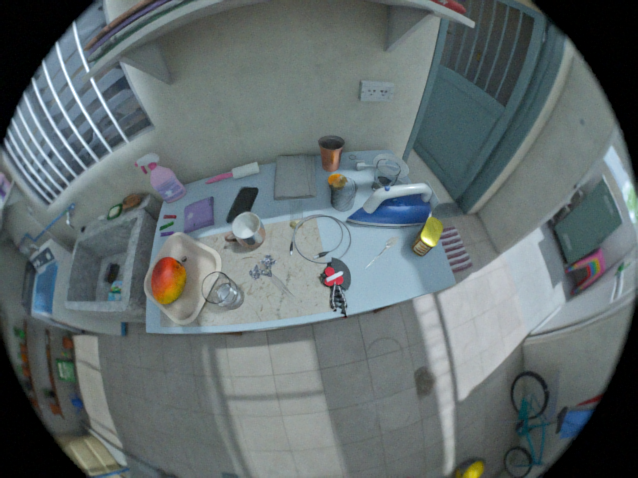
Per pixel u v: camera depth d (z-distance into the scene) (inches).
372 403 39.24
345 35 14.96
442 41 13.79
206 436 33.43
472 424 30.51
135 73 11.55
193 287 21.95
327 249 24.04
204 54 13.87
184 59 13.39
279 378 43.21
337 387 41.87
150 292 20.50
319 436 35.46
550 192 27.79
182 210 27.62
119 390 35.13
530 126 24.26
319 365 44.67
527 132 26.16
